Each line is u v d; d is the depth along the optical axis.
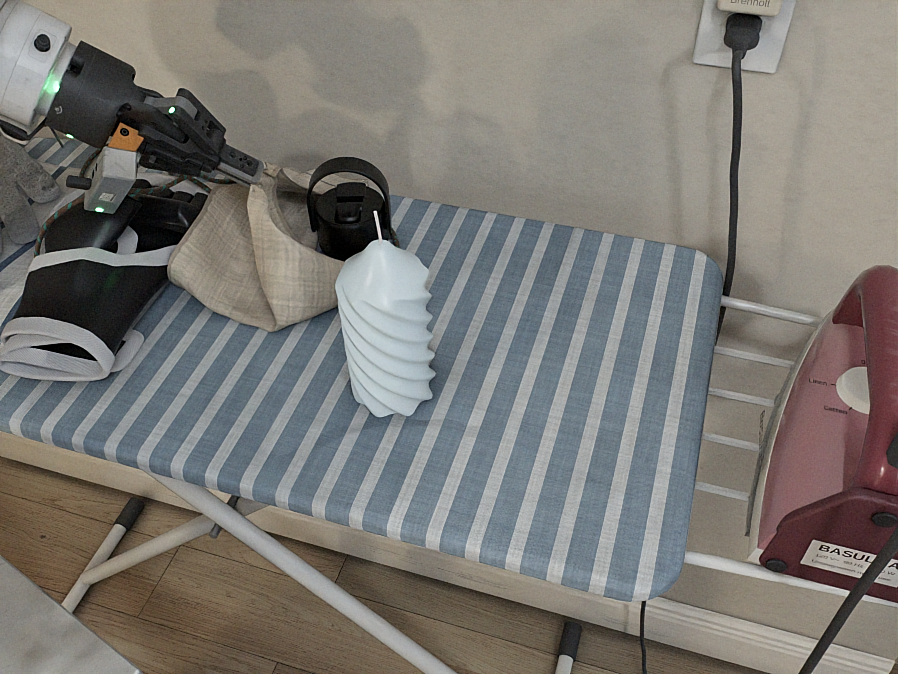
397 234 0.843
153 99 0.689
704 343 0.732
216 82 0.908
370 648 1.450
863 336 0.644
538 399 0.693
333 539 1.550
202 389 0.708
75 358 0.707
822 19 0.676
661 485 0.633
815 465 0.566
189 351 0.739
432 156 0.889
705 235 0.854
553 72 0.780
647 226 0.868
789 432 0.608
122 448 0.669
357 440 0.668
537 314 0.761
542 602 1.475
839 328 0.659
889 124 0.719
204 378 0.717
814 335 0.710
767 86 0.728
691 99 0.757
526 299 0.775
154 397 0.703
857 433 0.581
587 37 0.746
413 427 0.676
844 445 0.574
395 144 0.893
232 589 1.531
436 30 0.786
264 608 1.505
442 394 0.699
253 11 0.832
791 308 0.885
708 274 0.793
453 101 0.834
